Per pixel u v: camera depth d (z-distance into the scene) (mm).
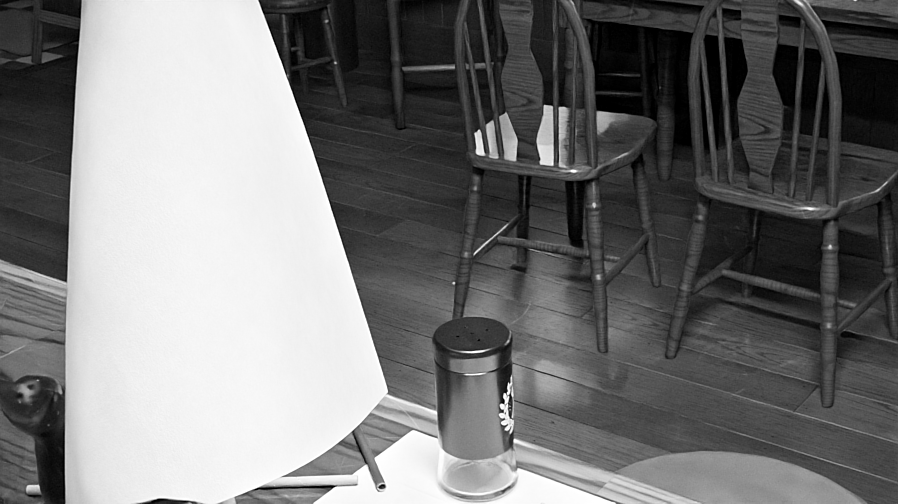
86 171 441
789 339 3092
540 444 2725
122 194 431
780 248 3559
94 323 438
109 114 433
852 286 3332
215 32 455
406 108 4806
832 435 2711
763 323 3170
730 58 4010
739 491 1241
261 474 431
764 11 2550
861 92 3834
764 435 2722
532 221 3798
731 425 2762
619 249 3596
